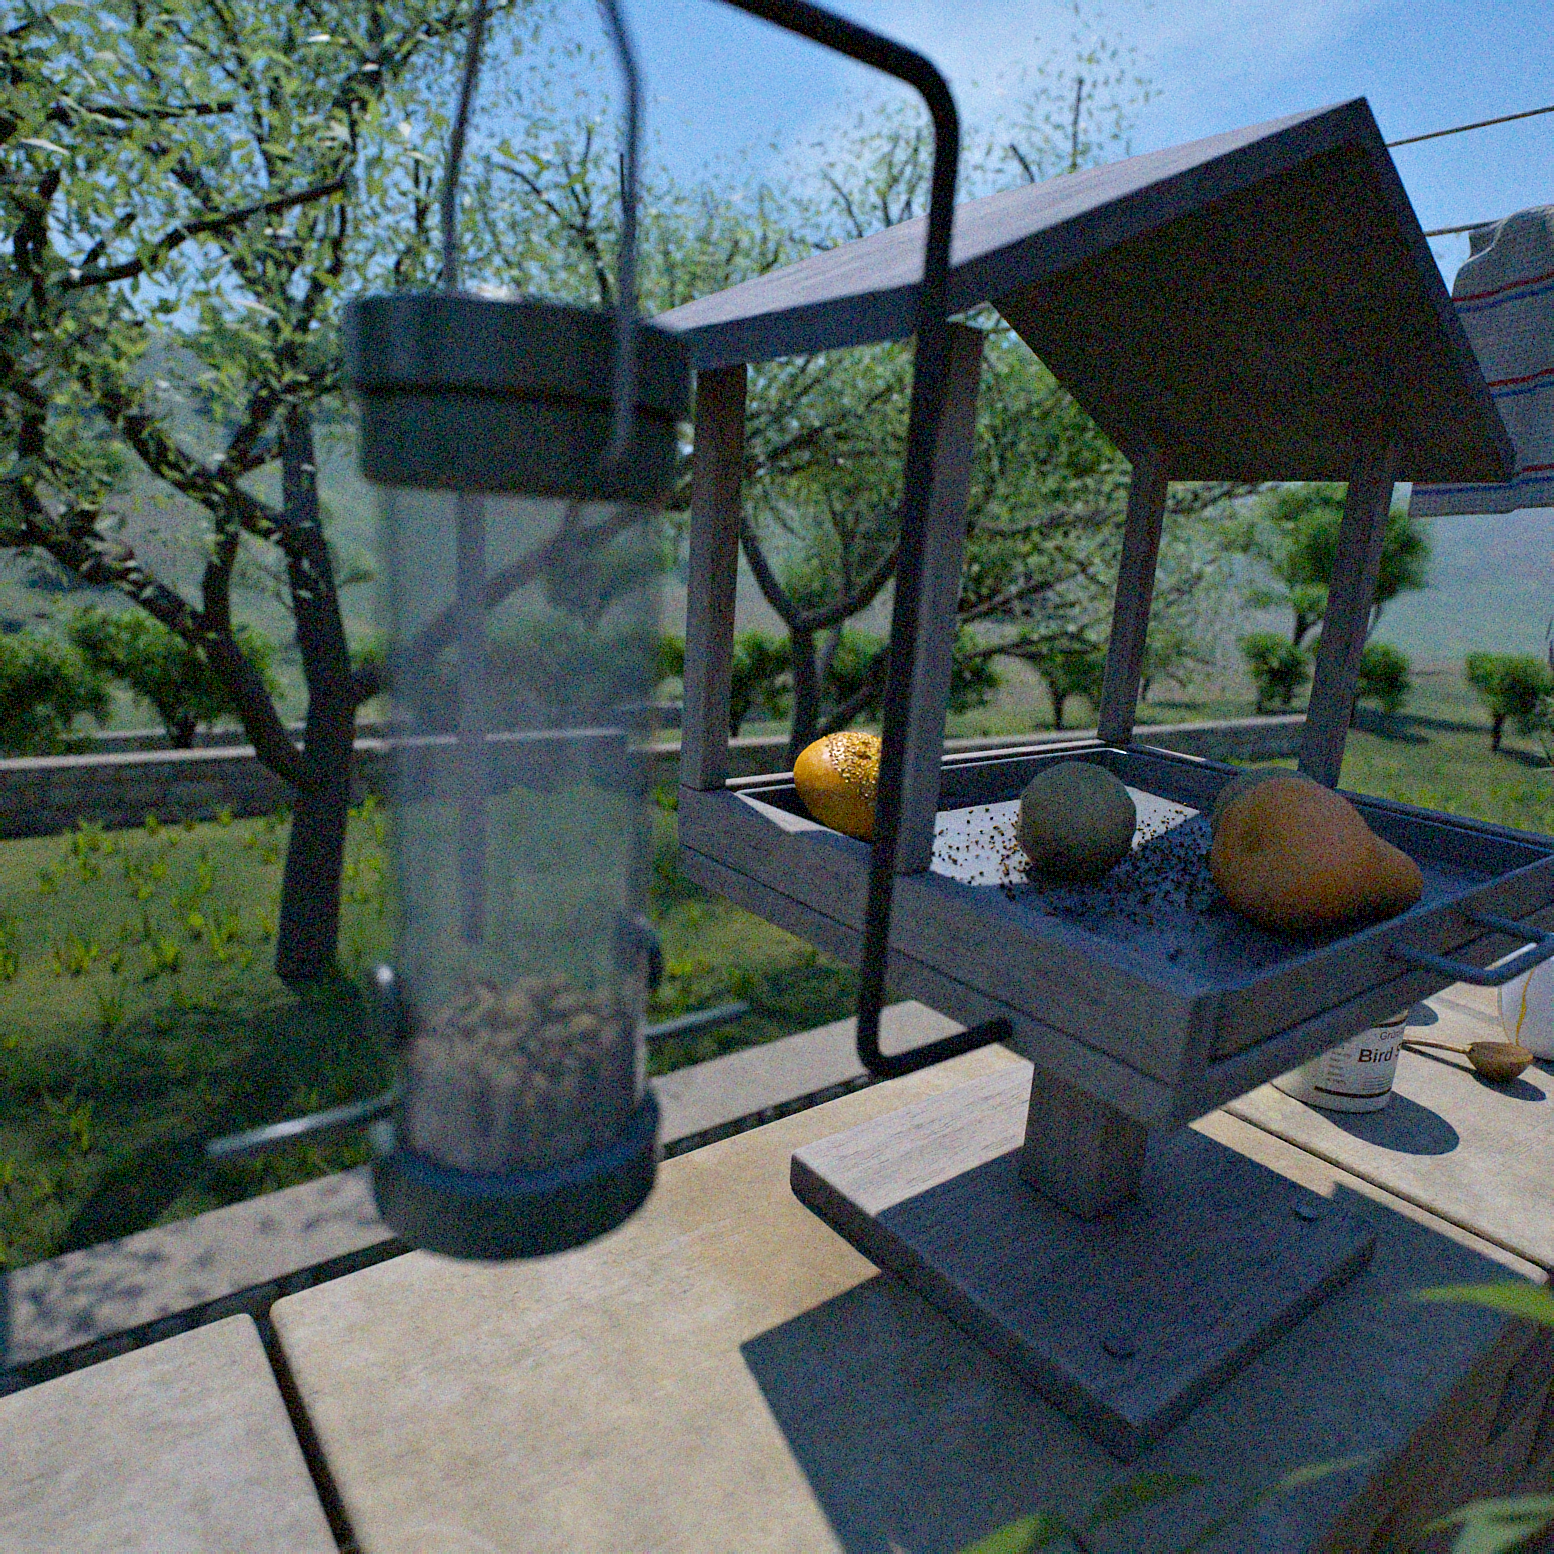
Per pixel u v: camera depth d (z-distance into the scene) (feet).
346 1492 1.358
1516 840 1.843
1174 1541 1.360
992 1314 1.646
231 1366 1.538
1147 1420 1.466
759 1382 1.576
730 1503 1.374
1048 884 1.671
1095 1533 1.364
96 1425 1.422
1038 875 1.699
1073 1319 1.634
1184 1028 1.070
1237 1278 1.752
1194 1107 1.116
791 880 1.575
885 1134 2.115
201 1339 1.583
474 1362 1.577
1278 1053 1.219
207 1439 1.414
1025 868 1.729
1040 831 1.649
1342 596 2.040
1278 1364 1.677
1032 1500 1.407
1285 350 1.923
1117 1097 1.142
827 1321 1.709
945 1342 1.680
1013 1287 1.697
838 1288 1.787
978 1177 1.990
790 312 1.153
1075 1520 1.381
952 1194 1.932
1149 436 2.420
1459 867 1.895
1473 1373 1.713
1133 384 2.242
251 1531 1.291
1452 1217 2.109
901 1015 15.901
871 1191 1.926
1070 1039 1.189
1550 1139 2.414
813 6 0.792
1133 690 2.467
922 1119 2.179
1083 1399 1.513
